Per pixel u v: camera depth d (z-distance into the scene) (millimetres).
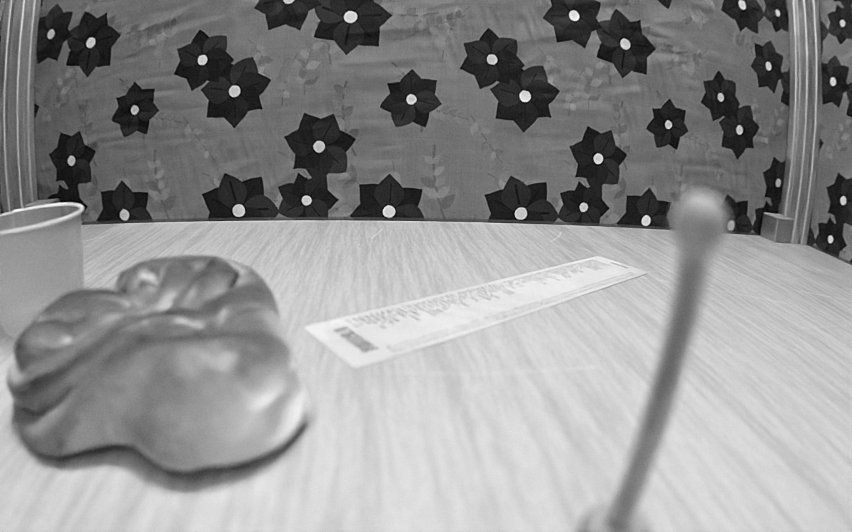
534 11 504
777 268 450
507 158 555
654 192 581
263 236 486
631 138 558
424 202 564
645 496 155
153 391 153
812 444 167
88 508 132
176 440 148
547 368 251
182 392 155
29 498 127
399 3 492
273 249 443
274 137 527
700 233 83
